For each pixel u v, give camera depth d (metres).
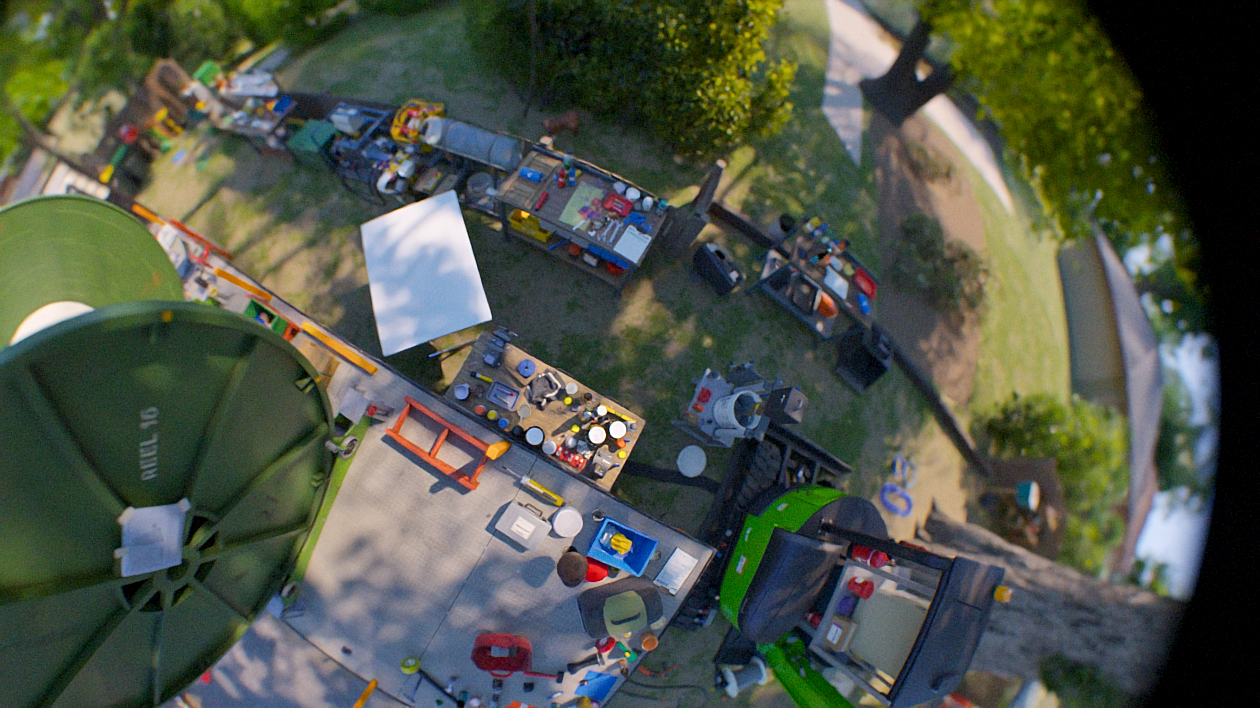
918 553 0.967
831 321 2.970
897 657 1.043
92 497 0.490
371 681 2.002
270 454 1.416
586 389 2.382
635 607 1.816
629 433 2.357
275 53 3.805
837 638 1.467
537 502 2.148
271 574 1.784
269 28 2.863
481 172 3.328
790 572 1.795
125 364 0.543
